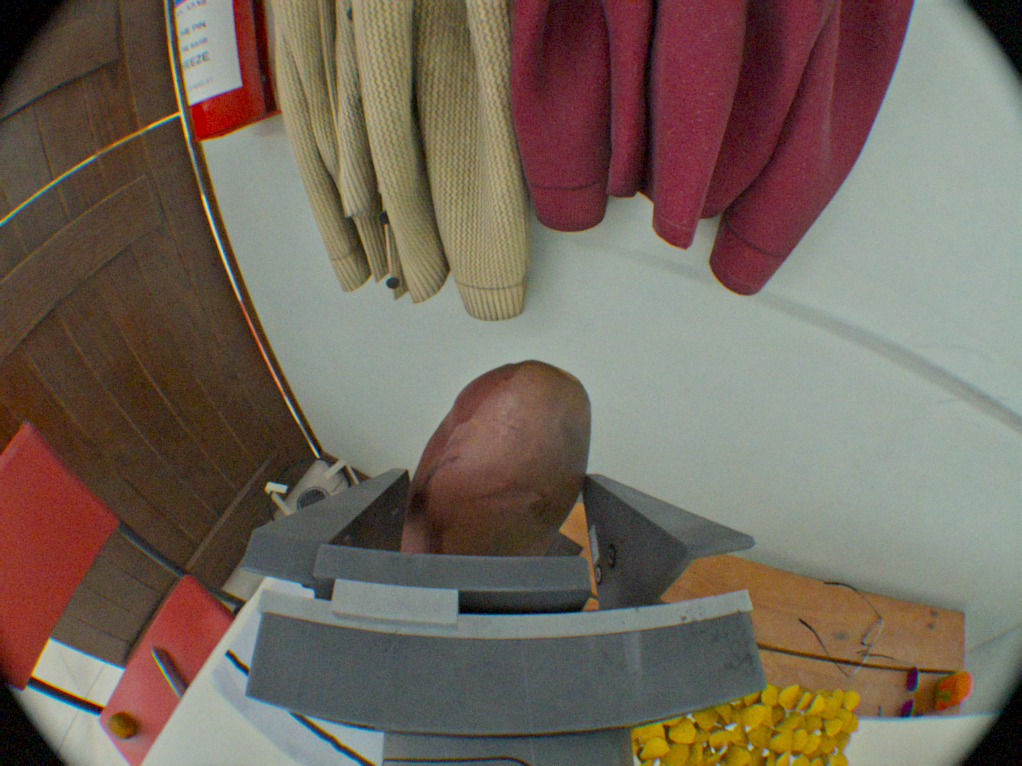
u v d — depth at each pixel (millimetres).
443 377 636
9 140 179
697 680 57
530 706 55
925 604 466
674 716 77
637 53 176
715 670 59
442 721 52
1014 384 207
